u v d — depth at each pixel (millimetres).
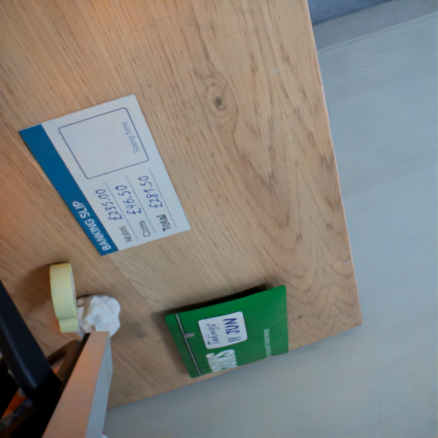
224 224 607
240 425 868
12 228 521
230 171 547
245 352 785
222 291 710
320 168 581
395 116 1169
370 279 972
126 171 506
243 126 507
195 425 880
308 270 729
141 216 558
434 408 828
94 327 615
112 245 579
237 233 626
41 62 401
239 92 477
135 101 451
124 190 524
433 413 824
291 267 712
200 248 628
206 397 904
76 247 568
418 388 850
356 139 1153
